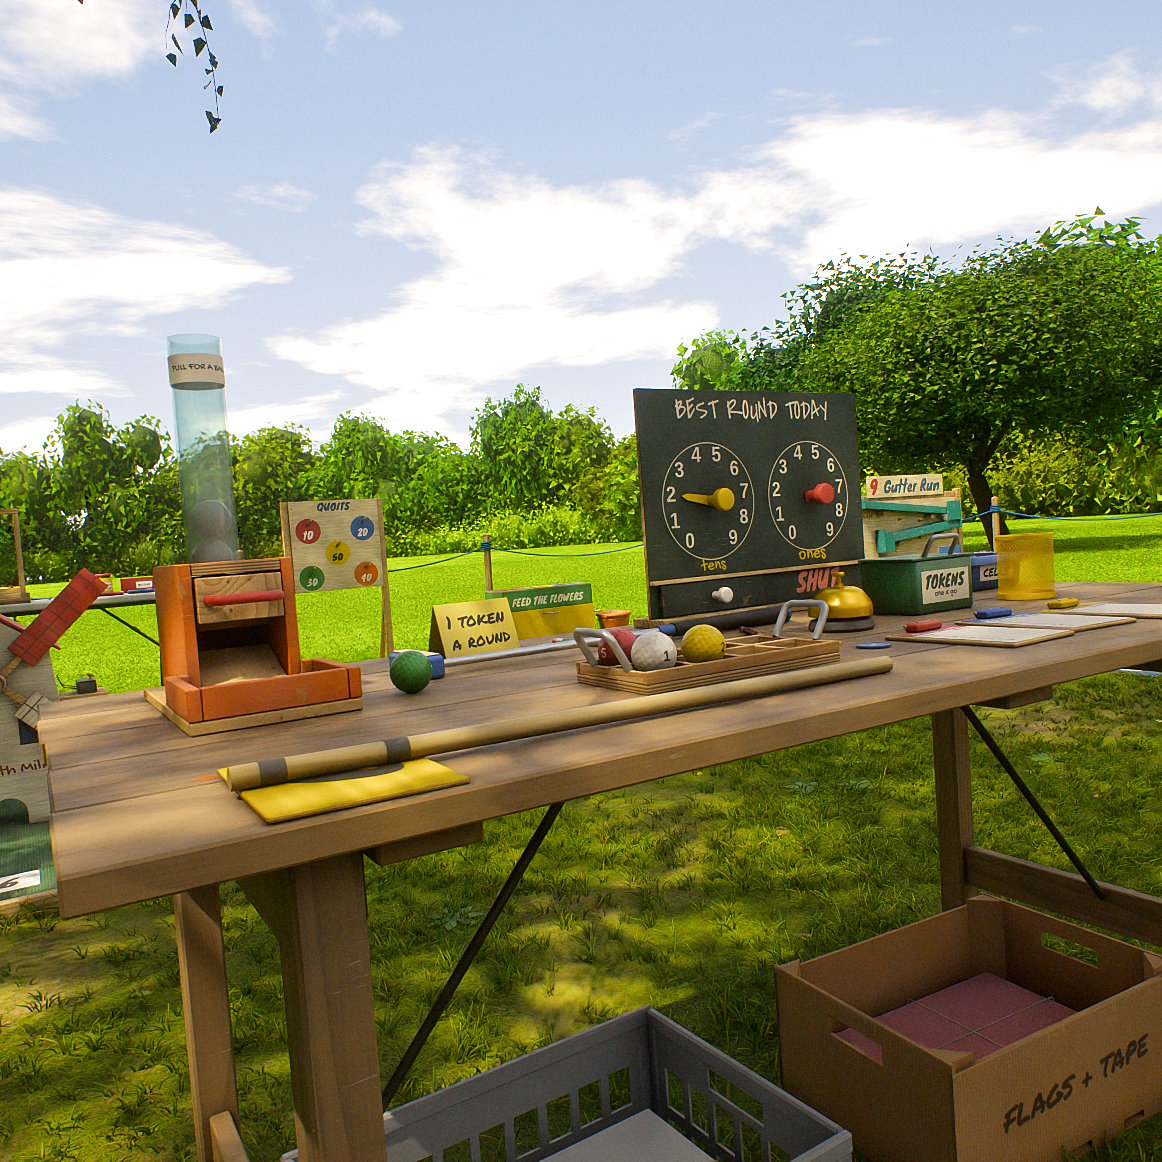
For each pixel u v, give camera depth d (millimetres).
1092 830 2466
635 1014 1267
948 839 1757
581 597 7353
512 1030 1670
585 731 696
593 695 851
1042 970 1532
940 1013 1443
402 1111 1086
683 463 1419
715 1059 1155
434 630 1215
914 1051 1179
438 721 779
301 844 508
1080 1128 1242
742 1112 1127
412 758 626
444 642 1189
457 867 2538
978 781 2982
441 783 560
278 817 511
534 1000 1773
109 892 460
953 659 906
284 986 594
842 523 1597
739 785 3137
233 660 967
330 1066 566
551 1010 1731
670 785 3198
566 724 681
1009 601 1415
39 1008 1889
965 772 1744
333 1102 567
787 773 3242
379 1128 581
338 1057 568
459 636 1204
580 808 3005
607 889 2302
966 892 1746
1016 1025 1395
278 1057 1637
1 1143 1446
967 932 1608
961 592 1353
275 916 653
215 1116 1066
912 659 924
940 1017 1432
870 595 1371
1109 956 1426
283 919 579
